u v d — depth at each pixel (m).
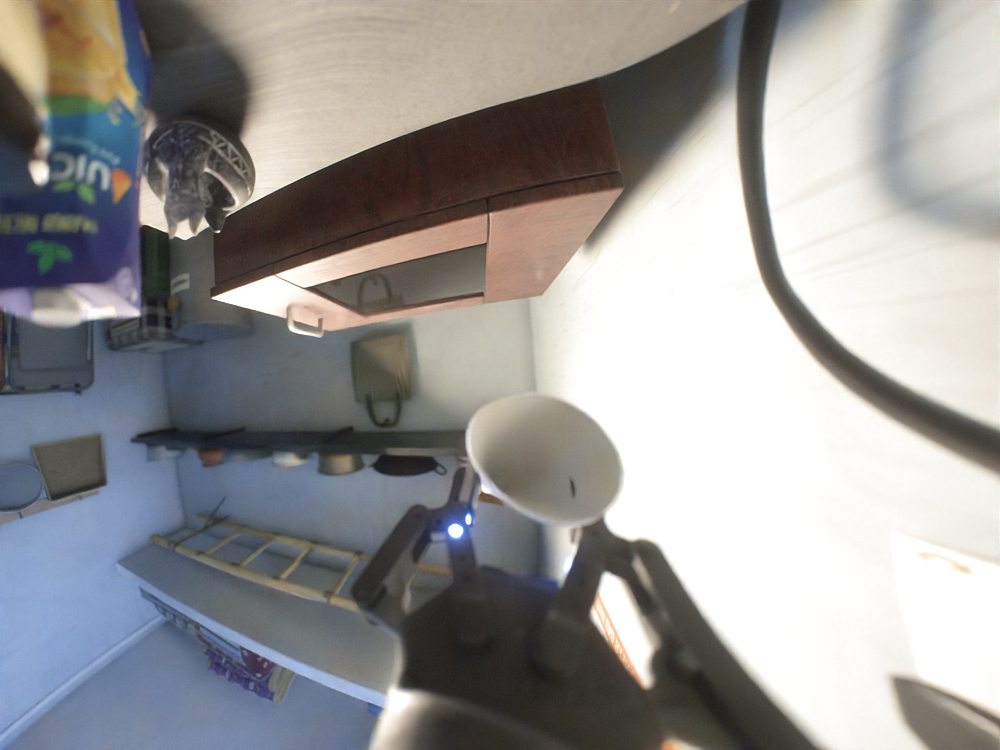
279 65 0.130
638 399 0.328
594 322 0.449
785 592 0.144
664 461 0.274
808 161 0.123
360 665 0.885
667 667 0.065
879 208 0.108
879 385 0.088
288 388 1.502
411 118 0.178
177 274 1.107
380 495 1.323
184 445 1.447
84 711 1.106
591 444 0.124
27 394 1.208
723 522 0.186
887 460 0.109
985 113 0.097
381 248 0.271
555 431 0.139
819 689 0.138
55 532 1.265
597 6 0.107
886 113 0.109
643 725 0.055
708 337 0.198
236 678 1.203
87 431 1.482
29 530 1.158
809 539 0.132
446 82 0.149
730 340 0.175
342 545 1.436
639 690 0.060
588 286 0.455
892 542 0.111
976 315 0.095
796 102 0.128
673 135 0.193
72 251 0.077
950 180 0.099
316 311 0.487
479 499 0.907
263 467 1.624
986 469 0.075
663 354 0.267
